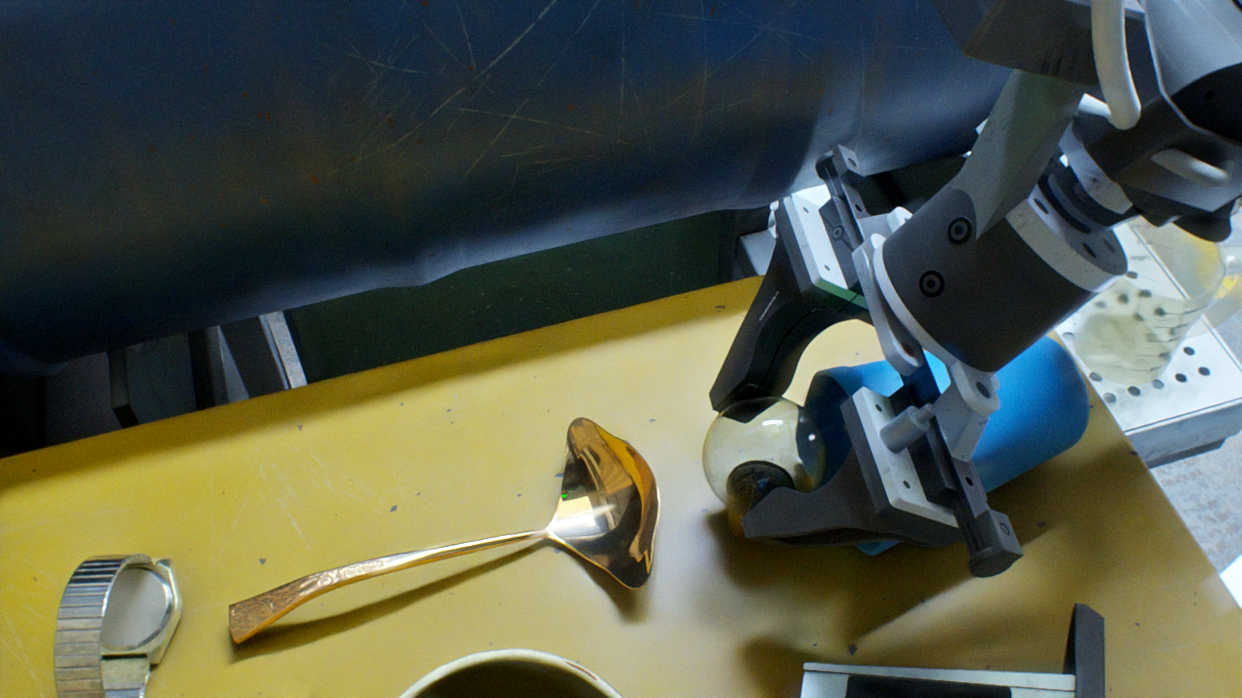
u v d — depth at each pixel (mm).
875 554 470
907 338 389
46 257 493
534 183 547
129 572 465
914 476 375
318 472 510
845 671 423
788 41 524
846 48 535
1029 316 369
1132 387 994
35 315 522
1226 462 1630
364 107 485
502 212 560
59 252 493
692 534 490
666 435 519
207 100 466
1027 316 369
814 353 546
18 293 505
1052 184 370
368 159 503
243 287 554
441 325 1230
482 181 535
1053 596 471
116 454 516
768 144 574
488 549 487
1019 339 377
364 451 516
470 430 522
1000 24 291
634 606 471
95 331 553
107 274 512
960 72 571
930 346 380
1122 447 513
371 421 525
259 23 457
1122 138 324
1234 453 1639
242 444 519
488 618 468
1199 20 328
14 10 433
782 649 459
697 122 545
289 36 462
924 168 775
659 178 574
